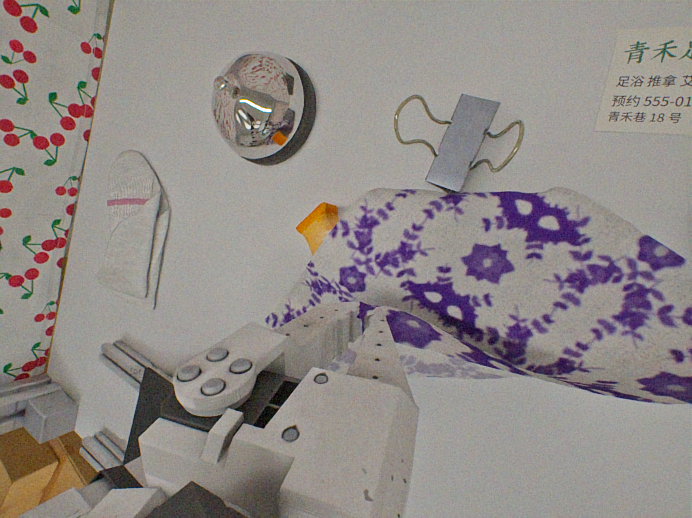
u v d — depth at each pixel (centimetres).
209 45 32.2
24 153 36.2
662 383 16.0
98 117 39.7
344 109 26.4
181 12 33.7
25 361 43.2
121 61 37.8
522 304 21.3
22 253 39.4
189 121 33.5
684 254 18.1
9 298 39.6
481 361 14.9
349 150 26.2
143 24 36.1
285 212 28.8
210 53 32.2
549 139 20.6
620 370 17.8
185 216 33.9
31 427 40.1
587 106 19.8
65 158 39.4
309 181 27.8
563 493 20.6
